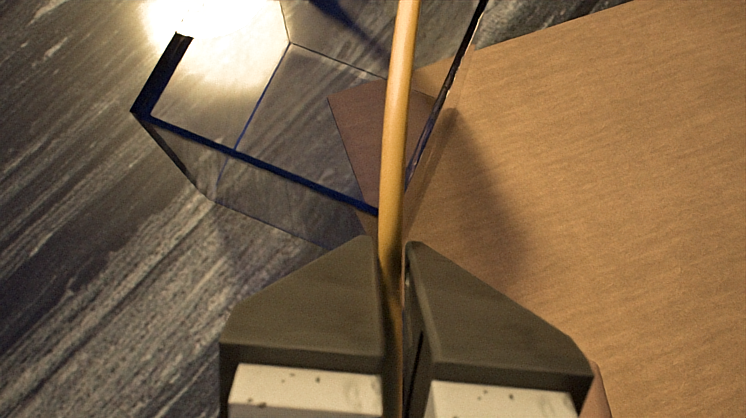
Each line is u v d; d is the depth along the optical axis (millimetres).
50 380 228
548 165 248
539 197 245
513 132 252
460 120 253
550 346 105
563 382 99
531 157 249
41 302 236
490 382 99
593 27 266
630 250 239
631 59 262
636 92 257
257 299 110
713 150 250
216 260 240
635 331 230
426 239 240
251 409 91
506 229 241
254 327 99
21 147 253
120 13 270
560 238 240
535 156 249
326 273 126
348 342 99
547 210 243
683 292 234
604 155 250
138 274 239
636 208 244
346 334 100
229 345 96
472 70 260
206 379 228
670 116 254
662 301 233
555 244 239
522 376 99
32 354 230
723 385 225
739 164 249
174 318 234
